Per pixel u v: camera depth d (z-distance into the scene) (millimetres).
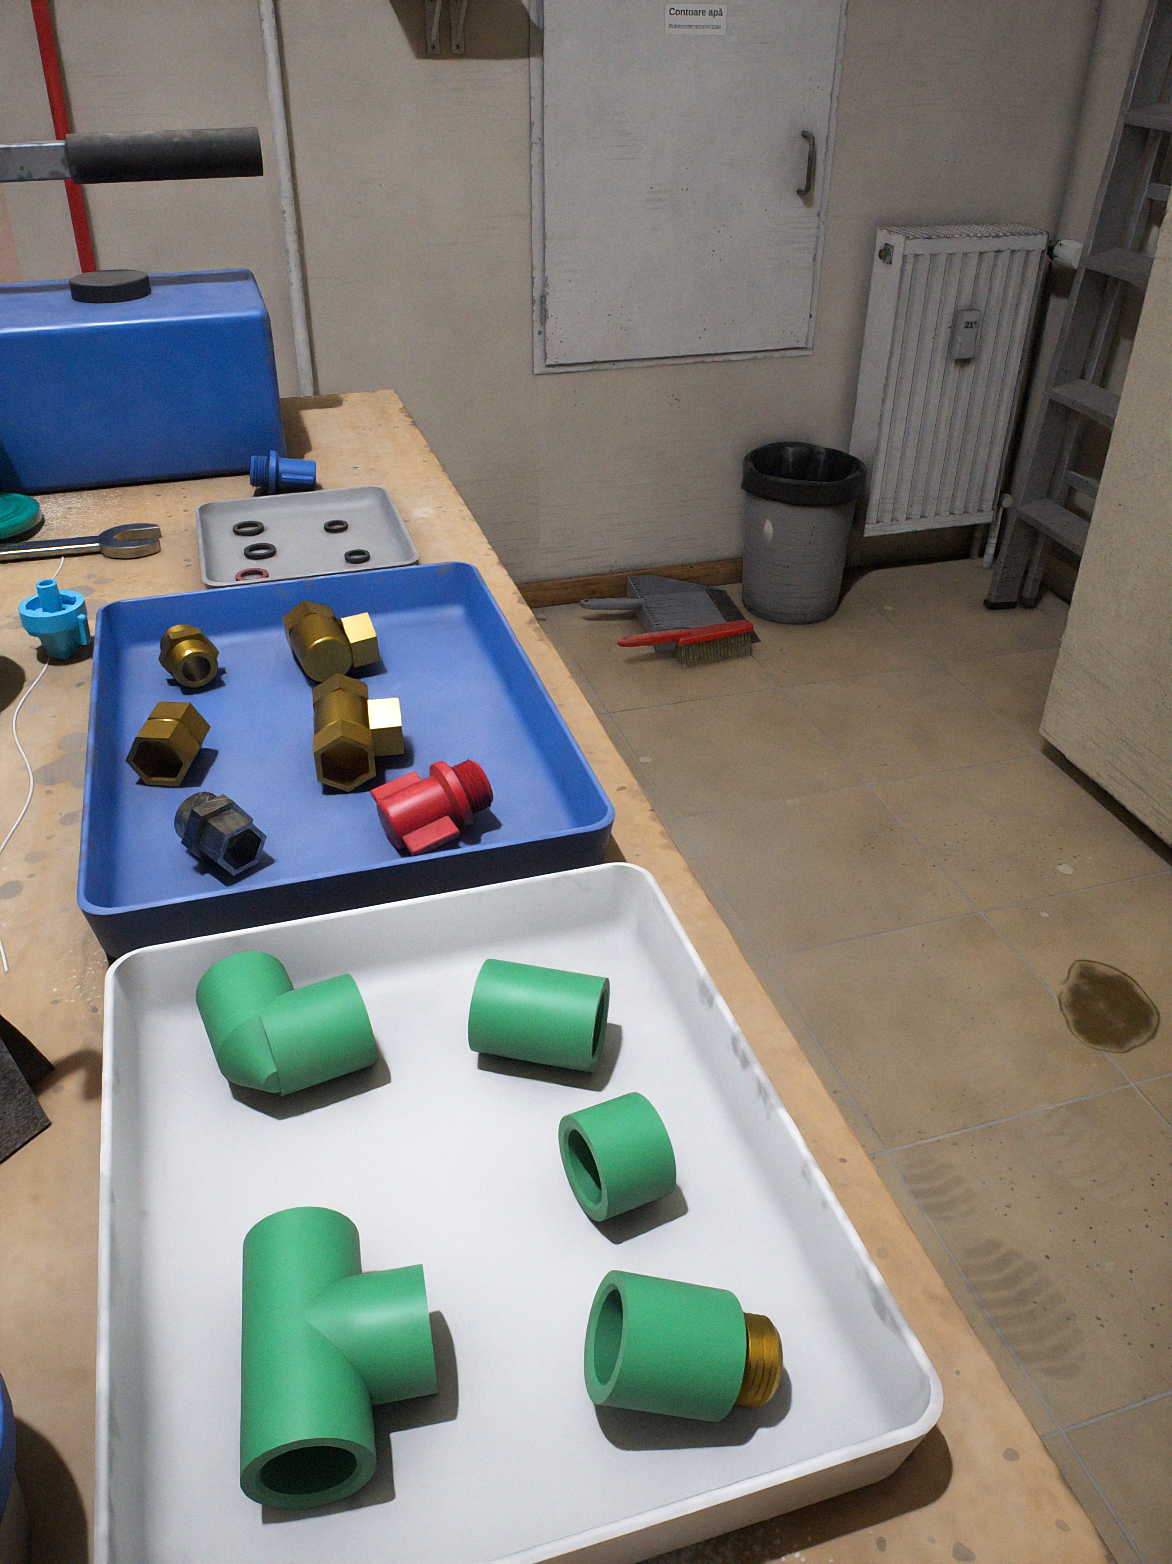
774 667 2284
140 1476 263
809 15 2029
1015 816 1883
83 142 749
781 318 2308
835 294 2327
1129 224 2109
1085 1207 1277
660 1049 383
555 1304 308
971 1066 1446
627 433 2355
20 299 799
